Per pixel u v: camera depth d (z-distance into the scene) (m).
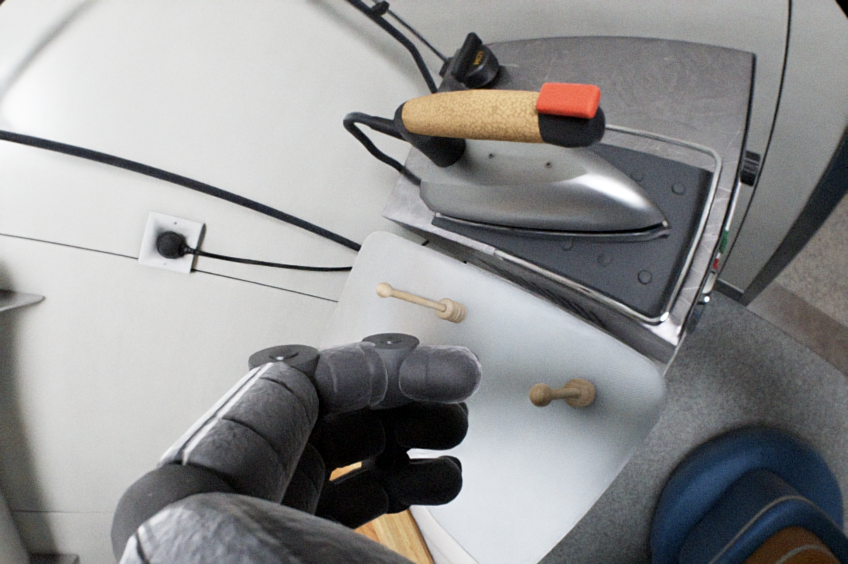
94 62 0.241
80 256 0.356
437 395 0.076
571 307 0.363
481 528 0.261
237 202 0.368
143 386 0.503
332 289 0.627
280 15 0.325
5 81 0.182
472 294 0.303
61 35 0.195
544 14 0.234
